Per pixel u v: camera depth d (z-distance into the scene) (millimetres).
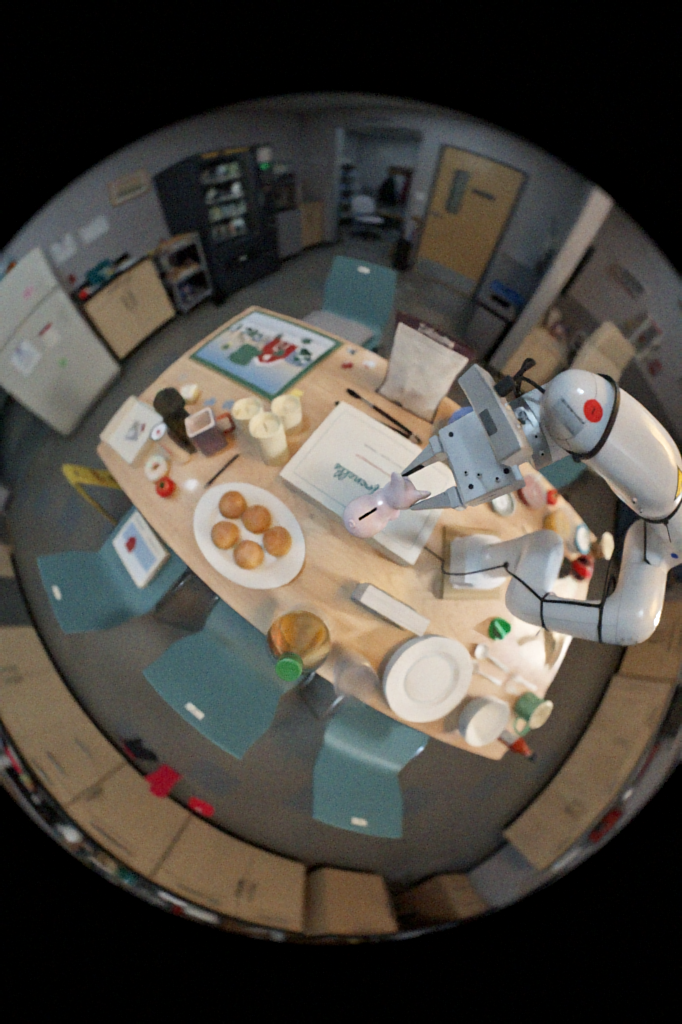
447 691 483
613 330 546
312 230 2038
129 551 805
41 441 1469
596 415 103
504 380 153
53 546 1229
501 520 634
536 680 514
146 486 619
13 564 1101
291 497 626
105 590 722
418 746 698
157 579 826
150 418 675
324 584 578
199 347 757
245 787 929
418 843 748
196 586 1255
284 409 616
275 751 1031
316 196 1572
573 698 1079
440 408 718
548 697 1105
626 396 82
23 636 768
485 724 444
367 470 572
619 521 1373
